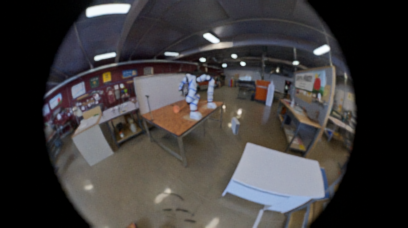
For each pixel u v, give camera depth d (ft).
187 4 3.971
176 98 8.465
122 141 5.621
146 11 3.489
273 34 6.946
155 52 16.243
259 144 5.843
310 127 2.740
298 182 0.869
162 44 13.074
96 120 3.905
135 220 1.145
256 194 1.702
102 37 3.242
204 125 9.126
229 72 50.186
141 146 6.032
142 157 5.005
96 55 5.454
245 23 6.748
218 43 13.664
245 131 7.695
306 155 2.886
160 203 2.423
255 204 2.060
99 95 11.515
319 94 2.108
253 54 20.382
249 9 3.722
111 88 13.899
